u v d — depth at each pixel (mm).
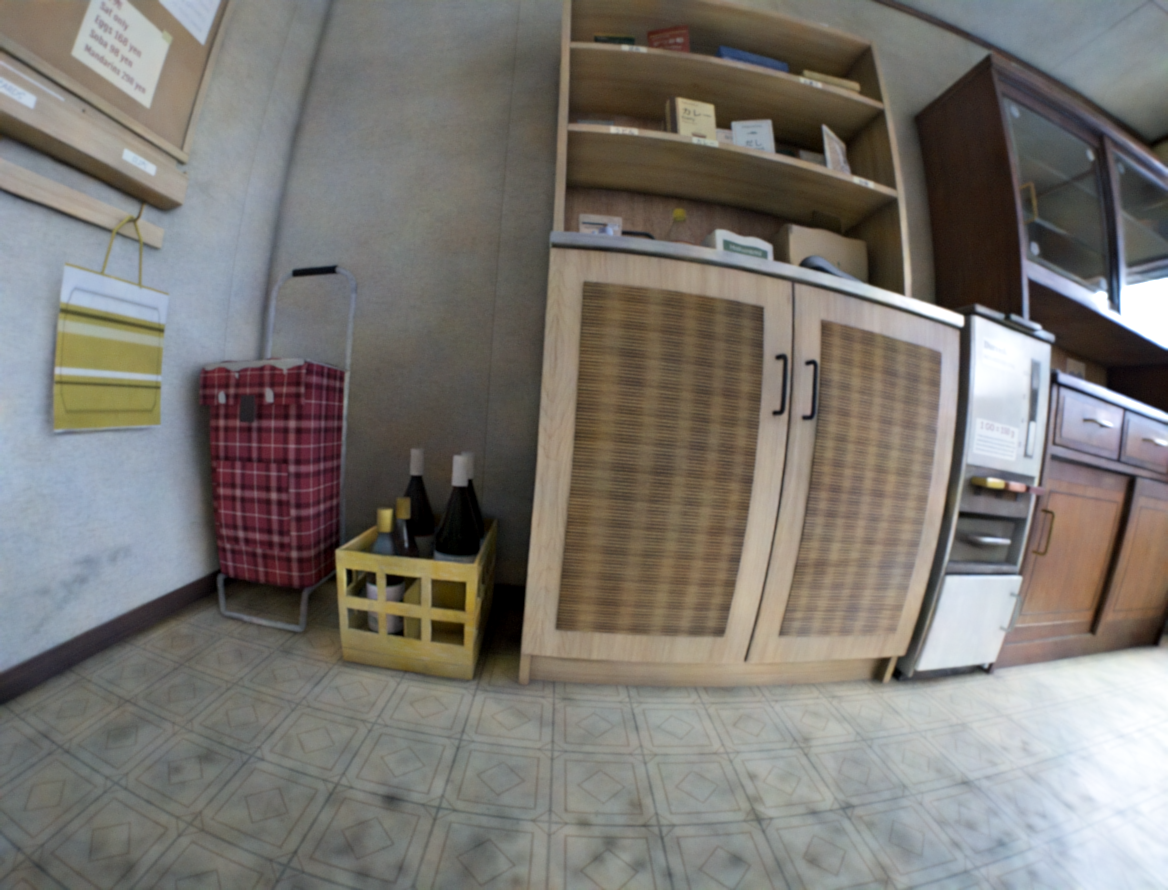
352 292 1025
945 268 840
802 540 680
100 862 265
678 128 756
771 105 753
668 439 683
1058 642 638
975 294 745
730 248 860
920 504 637
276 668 754
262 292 1120
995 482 558
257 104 840
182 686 624
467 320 1100
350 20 953
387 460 1183
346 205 1077
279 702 652
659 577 720
